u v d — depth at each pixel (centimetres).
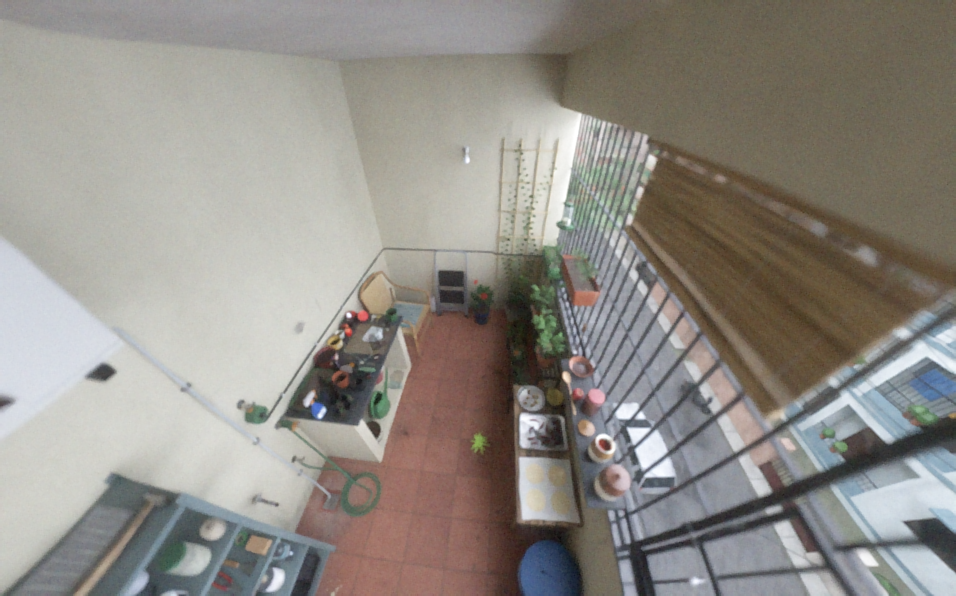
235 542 117.3
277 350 165.4
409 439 235.0
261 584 120.7
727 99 52.7
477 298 317.5
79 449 74.1
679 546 78.6
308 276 192.5
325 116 197.8
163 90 93.1
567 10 83.3
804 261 47.8
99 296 79.9
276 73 147.7
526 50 178.7
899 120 26.3
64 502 70.0
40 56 62.4
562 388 206.8
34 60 61.6
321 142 196.1
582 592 131.0
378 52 175.2
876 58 28.0
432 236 306.9
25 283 49.2
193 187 109.6
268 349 158.1
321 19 86.9
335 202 220.5
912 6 25.3
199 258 114.9
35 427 65.0
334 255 223.9
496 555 171.7
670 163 92.9
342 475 210.9
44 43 62.8
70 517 71.1
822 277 44.1
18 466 62.1
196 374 114.9
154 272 96.9
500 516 189.8
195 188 110.6
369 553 171.9
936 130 23.7
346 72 211.2
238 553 115.3
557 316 236.6
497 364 299.0
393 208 288.4
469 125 231.3
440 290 339.6
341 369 199.7
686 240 81.9
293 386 180.5
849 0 30.2
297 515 182.8
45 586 61.0
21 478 62.5
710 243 72.3
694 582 63.7
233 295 133.4
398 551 173.2
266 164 148.5
